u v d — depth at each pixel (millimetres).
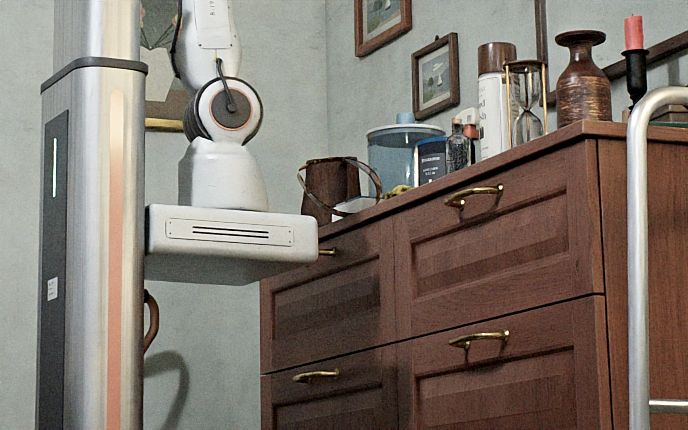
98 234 2830
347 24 4660
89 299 2805
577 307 2647
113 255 2831
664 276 2655
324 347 3477
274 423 3689
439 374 3043
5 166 4409
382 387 3228
